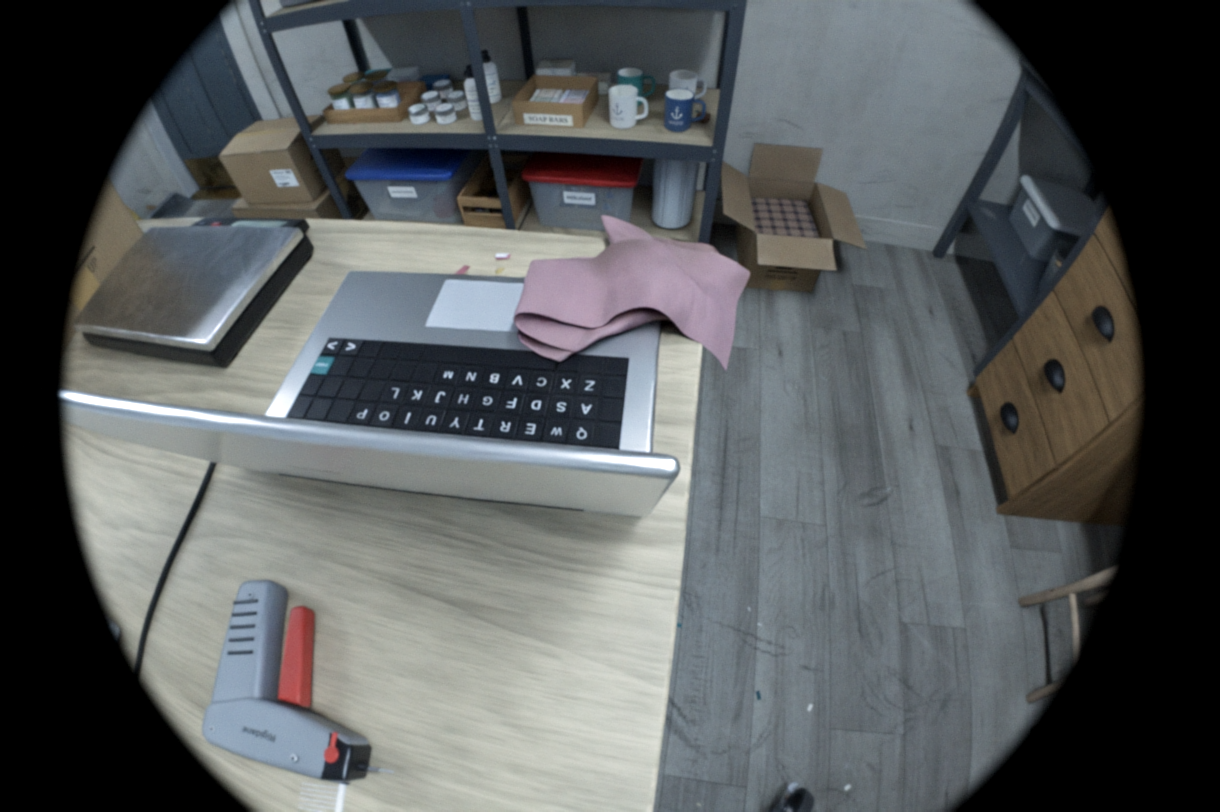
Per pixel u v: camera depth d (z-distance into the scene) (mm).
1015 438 1162
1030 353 1137
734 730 971
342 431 112
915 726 943
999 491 1254
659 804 896
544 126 1397
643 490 136
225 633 292
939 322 1629
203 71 1786
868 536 1206
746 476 1318
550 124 1390
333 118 1489
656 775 248
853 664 1033
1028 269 1387
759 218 1706
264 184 1663
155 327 405
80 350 459
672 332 435
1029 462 1094
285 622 298
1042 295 1180
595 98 1449
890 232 1837
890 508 1246
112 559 318
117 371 435
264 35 1184
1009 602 1078
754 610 1116
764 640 1076
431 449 109
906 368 1515
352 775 229
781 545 1204
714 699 1010
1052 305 1061
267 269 448
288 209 1702
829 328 1623
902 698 981
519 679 278
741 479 1313
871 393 1463
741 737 962
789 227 1669
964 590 1108
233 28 1527
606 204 1715
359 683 277
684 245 502
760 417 1427
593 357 396
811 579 1151
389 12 1120
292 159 1564
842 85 1448
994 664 998
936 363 1523
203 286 434
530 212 1811
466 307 437
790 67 1441
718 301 451
